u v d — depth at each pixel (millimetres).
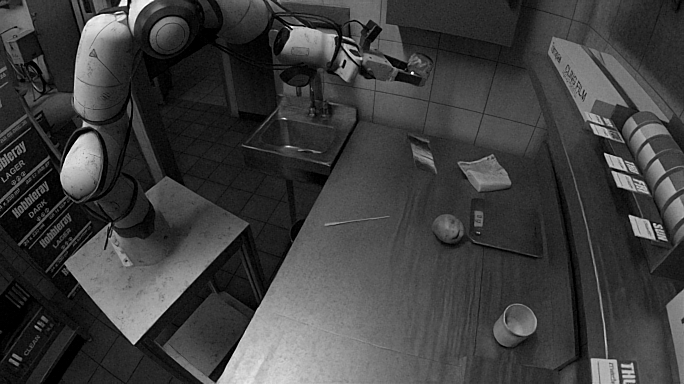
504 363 576
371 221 908
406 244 850
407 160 1102
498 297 726
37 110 3255
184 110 3047
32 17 2837
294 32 697
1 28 3456
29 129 1145
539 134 1080
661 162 266
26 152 1153
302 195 1722
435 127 1220
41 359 1111
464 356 624
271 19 645
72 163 519
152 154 1972
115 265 790
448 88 1104
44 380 1052
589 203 295
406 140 1186
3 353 1043
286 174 1191
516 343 603
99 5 1326
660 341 177
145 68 1664
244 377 593
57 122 2997
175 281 770
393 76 802
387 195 981
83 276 752
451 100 1128
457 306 715
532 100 1014
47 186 1302
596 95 379
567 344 560
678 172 241
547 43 877
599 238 260
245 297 1657
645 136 304
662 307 198
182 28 468
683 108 367
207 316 1313
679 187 232
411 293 744
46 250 1343
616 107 347
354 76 742
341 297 738
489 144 1183
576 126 407
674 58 390
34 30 2978
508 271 779
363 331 676
